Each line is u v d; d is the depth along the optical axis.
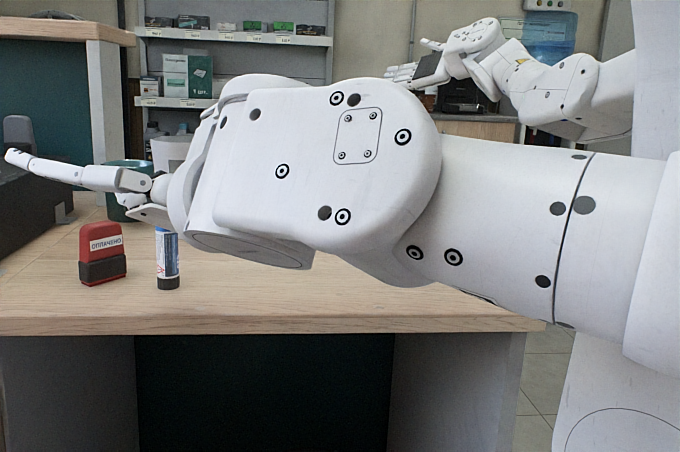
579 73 0.748
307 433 1.357
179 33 2.640
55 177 0.407
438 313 0.626
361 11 2.998
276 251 0.296
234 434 1.335
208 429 1.324
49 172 0.409
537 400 1.855
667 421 0.383
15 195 0.755
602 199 0.205
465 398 0.842
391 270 0.273
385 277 0.288
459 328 0.632
